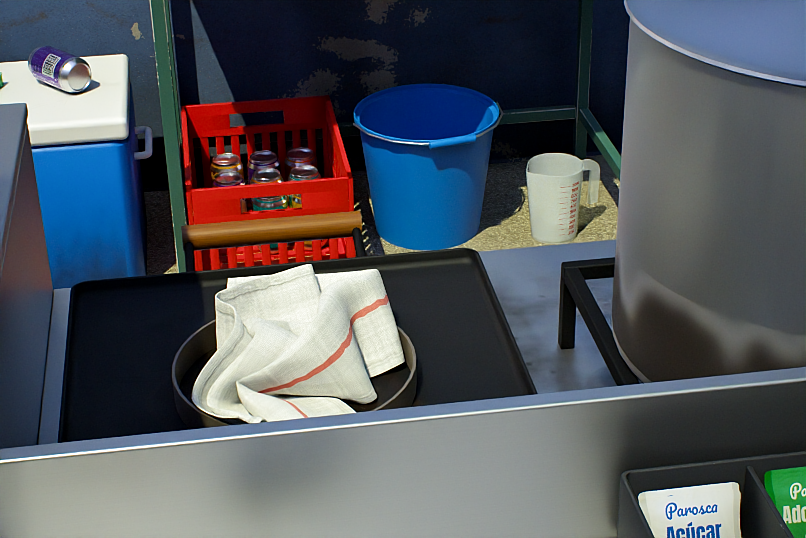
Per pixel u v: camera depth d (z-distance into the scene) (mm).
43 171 2611
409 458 751
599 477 776
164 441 726
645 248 1017
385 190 2846
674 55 932
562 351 1258
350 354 1029
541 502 778
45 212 2649
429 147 2732
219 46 3006
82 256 2702
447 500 768
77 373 1086
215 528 753
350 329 1047
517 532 785
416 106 2989
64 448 722
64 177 2622
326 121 3026
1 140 1219
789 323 948
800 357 957
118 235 2693
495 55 3109
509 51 3109
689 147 943
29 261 1210
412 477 757
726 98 906
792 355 958
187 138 2839
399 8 3026
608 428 761
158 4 2492
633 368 1070
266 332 1017
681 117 942
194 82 3035
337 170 2896
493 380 1069
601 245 1422
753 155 909
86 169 2621
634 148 1010
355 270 1212
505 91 3152
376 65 3079
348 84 3090
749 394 764
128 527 745
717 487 770
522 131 3204
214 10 2969
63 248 2689
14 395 1057
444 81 3120
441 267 1217
